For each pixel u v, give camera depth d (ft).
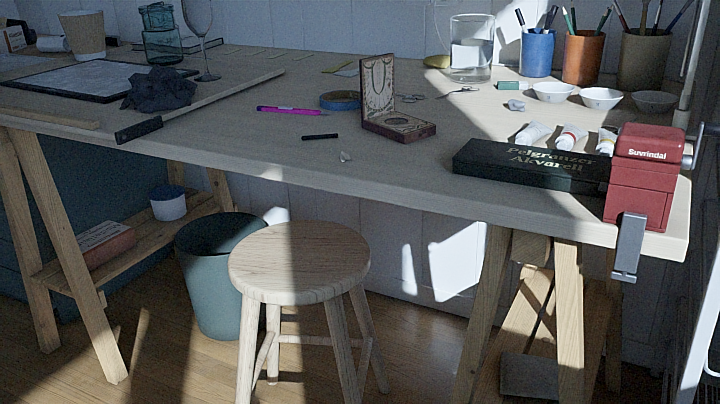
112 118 3.302
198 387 4.807
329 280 3.369
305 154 2.848
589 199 2.305
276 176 2.778
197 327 5.517
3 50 5.739
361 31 4.836
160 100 3.370
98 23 4.667
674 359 3.801
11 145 4.324
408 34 4.651
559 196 2.338
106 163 5.718
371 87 3.087
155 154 3.130
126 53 4.945
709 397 4.518
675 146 1.910
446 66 4.304
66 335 5.478
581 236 2.173
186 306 5.824
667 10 3.749
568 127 2.879
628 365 4.862
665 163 1.950
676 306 4.328
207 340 5.341
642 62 3.492
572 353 2.624
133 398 4.721
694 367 2.557
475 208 2.337
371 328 4.267
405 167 2.659
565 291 2.513
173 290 6.085
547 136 2.955
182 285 6.163
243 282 3.384
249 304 3.506
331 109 3.472
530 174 2.404
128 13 6.004
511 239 2.578
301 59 4.753
